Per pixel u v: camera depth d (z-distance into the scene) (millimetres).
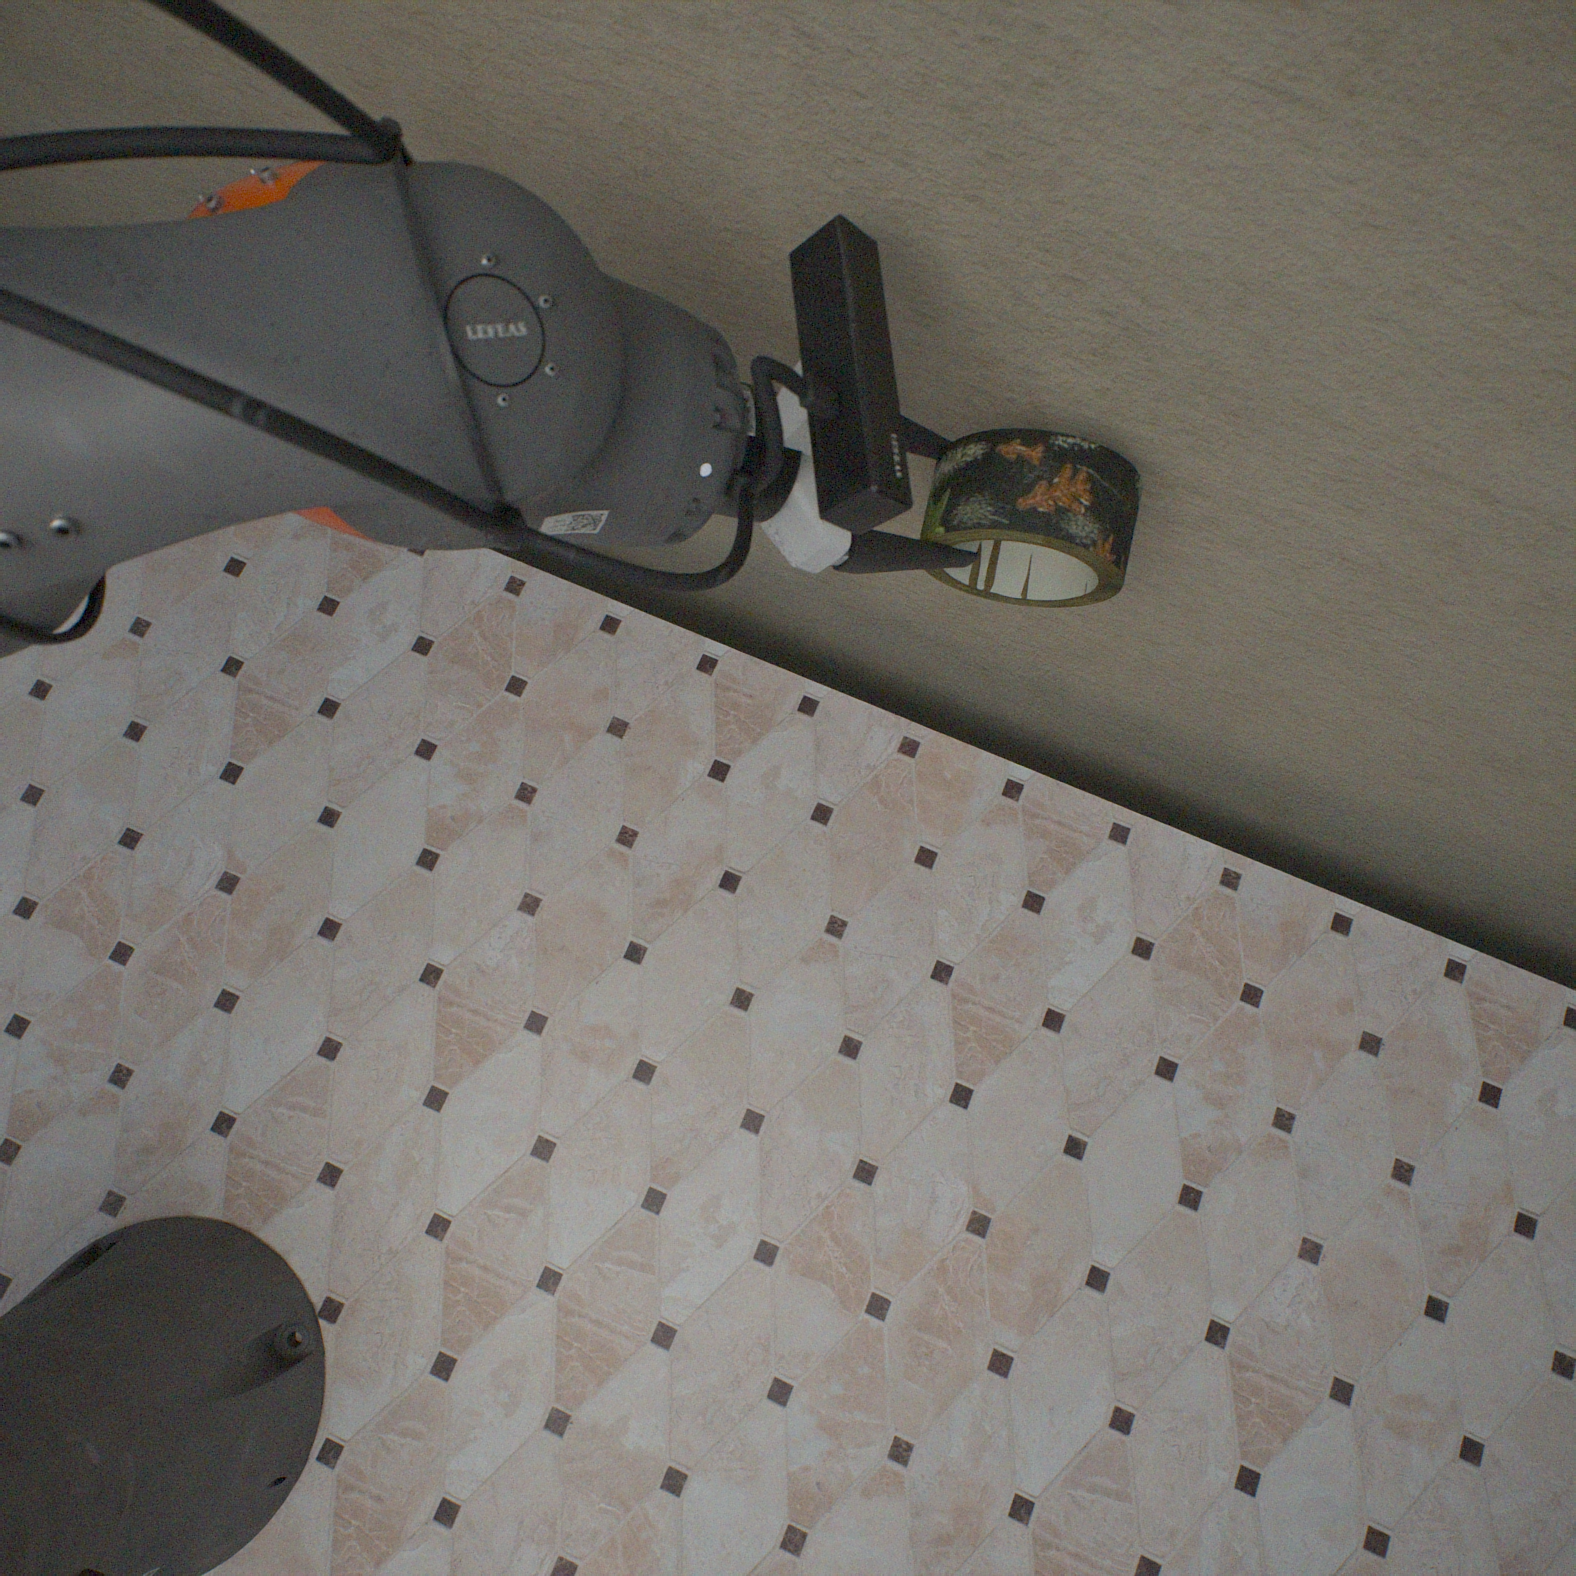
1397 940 805
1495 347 392
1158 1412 726
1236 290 418
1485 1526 709
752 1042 787
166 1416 607
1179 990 796
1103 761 948
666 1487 715
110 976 800
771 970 800
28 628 310
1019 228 435
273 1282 727
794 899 813
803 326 413
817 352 406
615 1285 746
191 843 825
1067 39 354
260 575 881
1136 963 801
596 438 340
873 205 457
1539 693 577
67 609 316
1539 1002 793
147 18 555
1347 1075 780
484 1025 790
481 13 453
